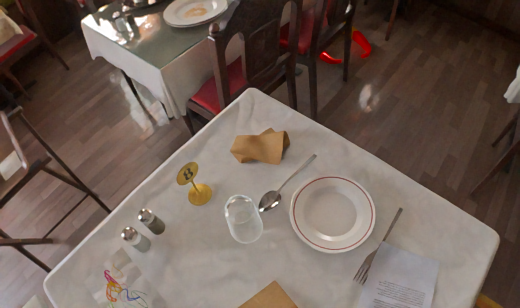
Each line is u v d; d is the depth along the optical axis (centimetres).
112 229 65.4
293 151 75.4
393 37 222.8
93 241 63.5
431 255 58.5
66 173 166.0
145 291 57.5
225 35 85.5
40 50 248.0
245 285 57.9
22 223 147.3
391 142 166.1
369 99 185.2
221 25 83.9
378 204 66.2
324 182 68.5
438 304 52.6
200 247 62.8
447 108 178.8
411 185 67.5
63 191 158.9
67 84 215.6
